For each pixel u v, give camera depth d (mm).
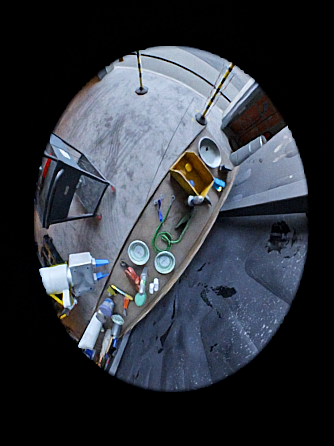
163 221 344
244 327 68
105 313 271
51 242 693
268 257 97
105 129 868
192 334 141
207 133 337
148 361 133
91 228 1009
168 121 1053
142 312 365
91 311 1098
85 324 1073
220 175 371
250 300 91
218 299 161
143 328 335
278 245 84
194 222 369
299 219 51
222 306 136
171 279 364
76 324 993
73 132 679
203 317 158
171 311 285
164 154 1119
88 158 752
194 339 126
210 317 140
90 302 1082
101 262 227
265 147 215
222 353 61
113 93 748
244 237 196
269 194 112
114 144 949
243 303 100
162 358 126
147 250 322
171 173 319
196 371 60
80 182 737
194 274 333
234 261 189
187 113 1081
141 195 1120
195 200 239
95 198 830
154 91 911
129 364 150
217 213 347
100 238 1056
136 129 984
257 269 110
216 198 378
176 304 296
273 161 153
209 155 336
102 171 963
